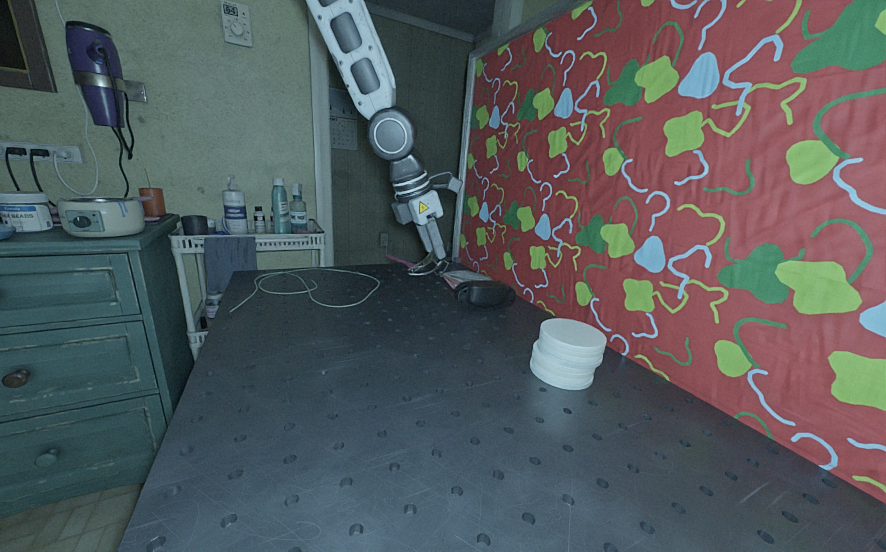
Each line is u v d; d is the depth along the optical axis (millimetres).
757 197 436
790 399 420
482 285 766
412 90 2764
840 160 369
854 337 368
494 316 758
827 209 380
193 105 1108
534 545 289
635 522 316
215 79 1114
